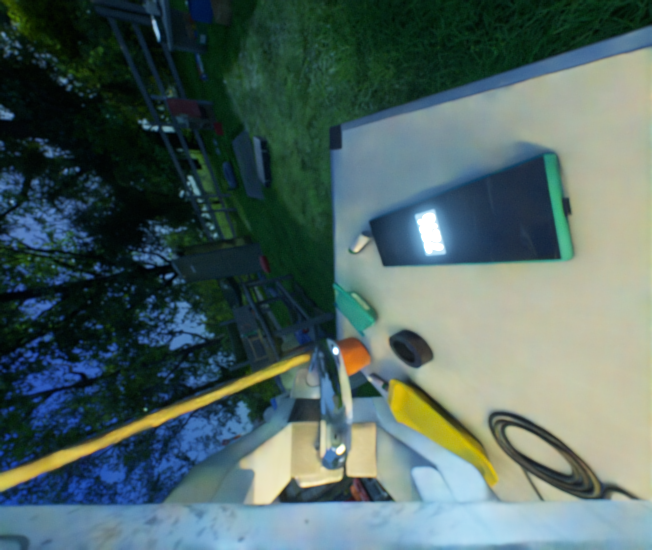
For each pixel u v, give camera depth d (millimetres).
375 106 980
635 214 94
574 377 135
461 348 204
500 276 151
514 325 155
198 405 457
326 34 1053
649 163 87
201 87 4050
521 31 537
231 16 1889
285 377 4810
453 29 623
